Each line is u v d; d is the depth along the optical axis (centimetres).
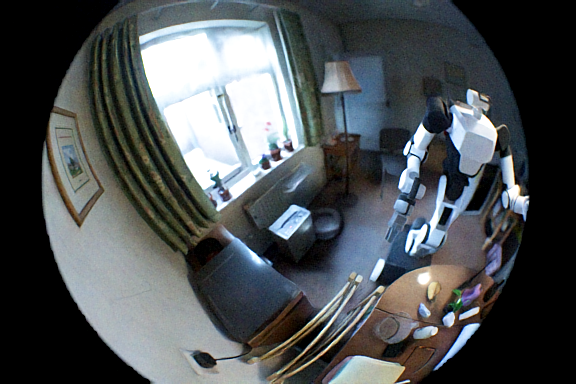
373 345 24.3
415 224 98.1
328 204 193.6
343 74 99.7
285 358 39.7
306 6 107.2
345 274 113.6
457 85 93.7
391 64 166.6
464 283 17.3
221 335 32.5
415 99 174.1
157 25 31.9
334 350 57.2
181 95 71.1
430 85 137.6
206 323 33.7
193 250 87.2
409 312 29.1
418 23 73.0
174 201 64.7
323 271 122.5
